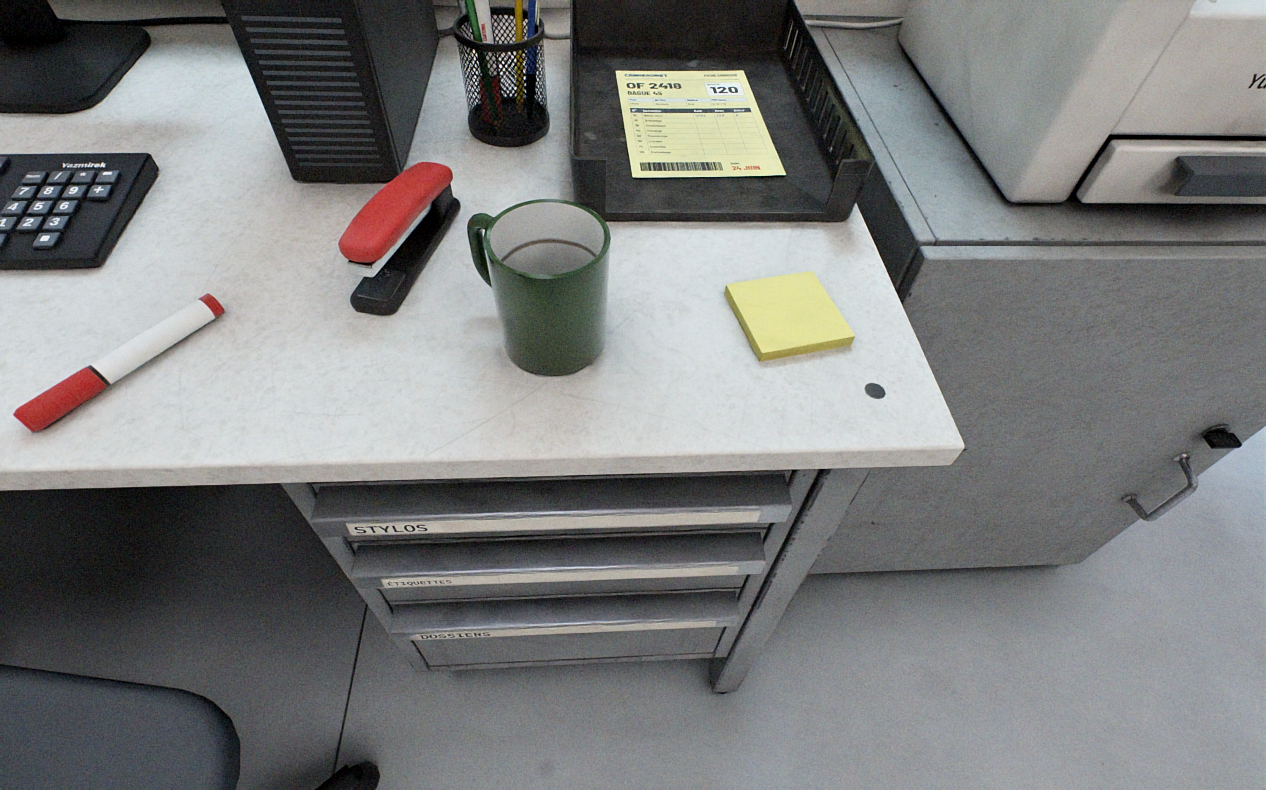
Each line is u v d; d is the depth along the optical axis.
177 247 0.534
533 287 0.397
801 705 1.033
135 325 0.479
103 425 0.424
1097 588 1.180
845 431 0.449
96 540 1.148
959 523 0.994
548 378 0.466
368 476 0.430
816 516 0.578
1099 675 1.084
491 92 0.606
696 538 0.596
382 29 0.552
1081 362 0.705
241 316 0.490
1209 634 1.137
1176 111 0.553
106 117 0.648
